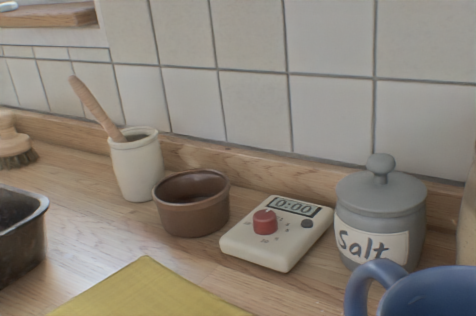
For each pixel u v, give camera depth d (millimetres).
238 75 583
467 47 421
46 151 842
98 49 722
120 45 688
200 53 604
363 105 502
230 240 482
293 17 508
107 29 690
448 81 447
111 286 448
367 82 489
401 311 213
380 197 406
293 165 563
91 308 422
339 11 476
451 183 492
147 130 631
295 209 519
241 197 606
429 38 436
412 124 479
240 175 622
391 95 480
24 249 489
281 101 562
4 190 556
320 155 561
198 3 575
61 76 808
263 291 437
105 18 683
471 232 323
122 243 538
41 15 730
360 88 496
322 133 547
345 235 427
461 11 412
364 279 244
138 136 641
